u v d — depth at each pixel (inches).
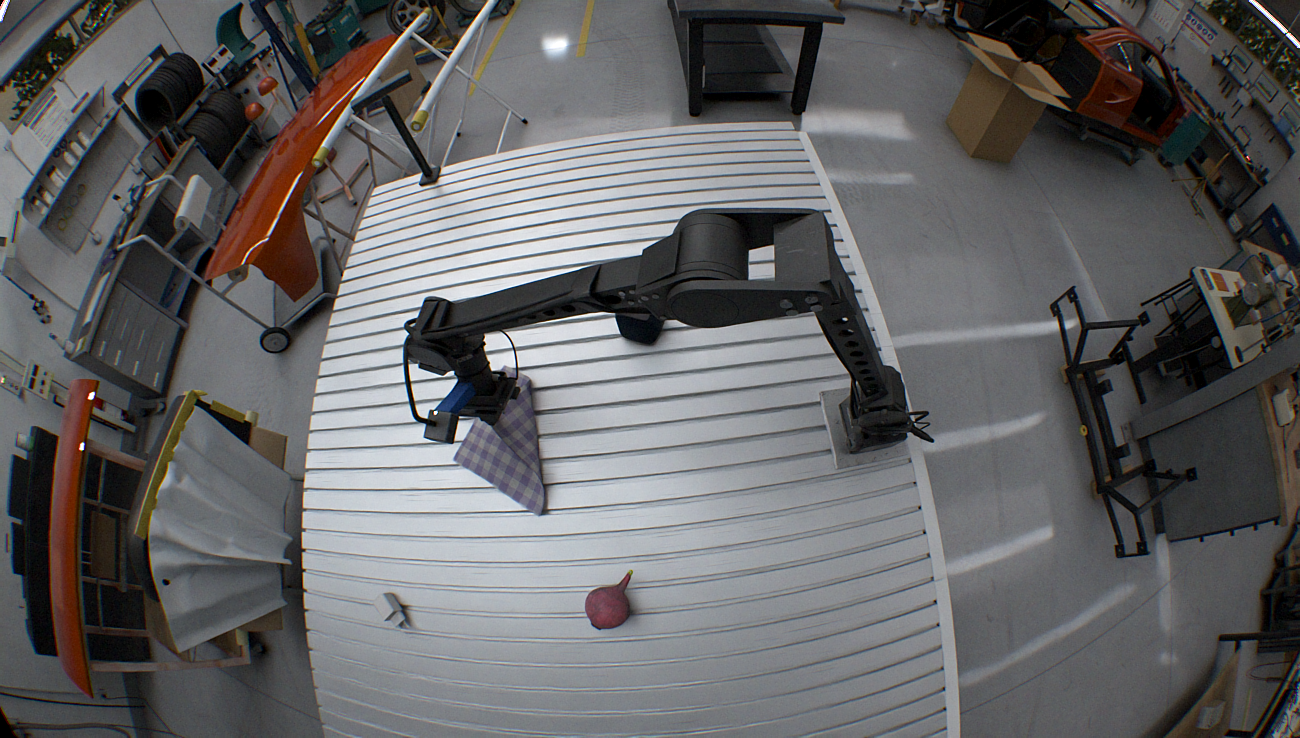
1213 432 38.35
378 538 26.58
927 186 85.22
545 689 22.74
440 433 20.66
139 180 54.88
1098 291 74.65
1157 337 63.29
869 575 25.42
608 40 113.37
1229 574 40.48
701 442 29.47
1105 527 53.17
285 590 42.90
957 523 56.63
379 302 35.19
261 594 32.66
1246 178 79.21
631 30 116.18
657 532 27.05
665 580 25.75
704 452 29.15
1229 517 31.24
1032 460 59.83
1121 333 69.96
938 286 74.00
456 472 28.48
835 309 14.42
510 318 15.58
